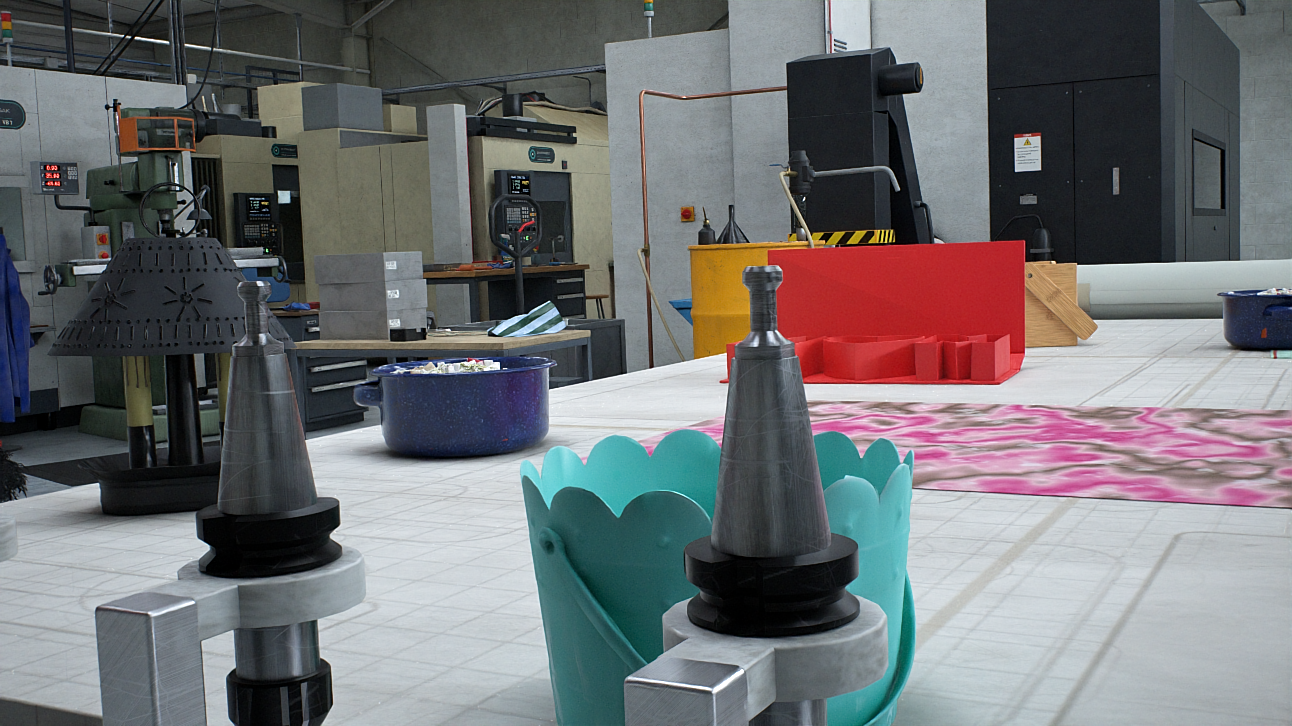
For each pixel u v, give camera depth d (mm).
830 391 2039
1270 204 12956
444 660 767
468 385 1494
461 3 17197
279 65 18743
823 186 6331
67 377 8800
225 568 433
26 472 6909
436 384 1493
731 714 311
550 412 1916
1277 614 792
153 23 19267
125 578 1000
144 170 8011
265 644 437
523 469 659
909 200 6691
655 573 577
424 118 17644
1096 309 3458
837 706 595
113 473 1225
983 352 2053
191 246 1252
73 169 7940
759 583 342
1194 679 684
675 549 573
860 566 591
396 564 1010
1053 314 2654
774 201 7316
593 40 16331
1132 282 3415
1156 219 7024
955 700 668
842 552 349
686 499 568
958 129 7473
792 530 345
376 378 11498
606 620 583
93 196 8288
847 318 2384
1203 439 1437
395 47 17623
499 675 736
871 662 344
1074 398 1838
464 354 3792
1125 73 7030
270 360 436
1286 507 1080
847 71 6223
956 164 7496
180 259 1244
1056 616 806
